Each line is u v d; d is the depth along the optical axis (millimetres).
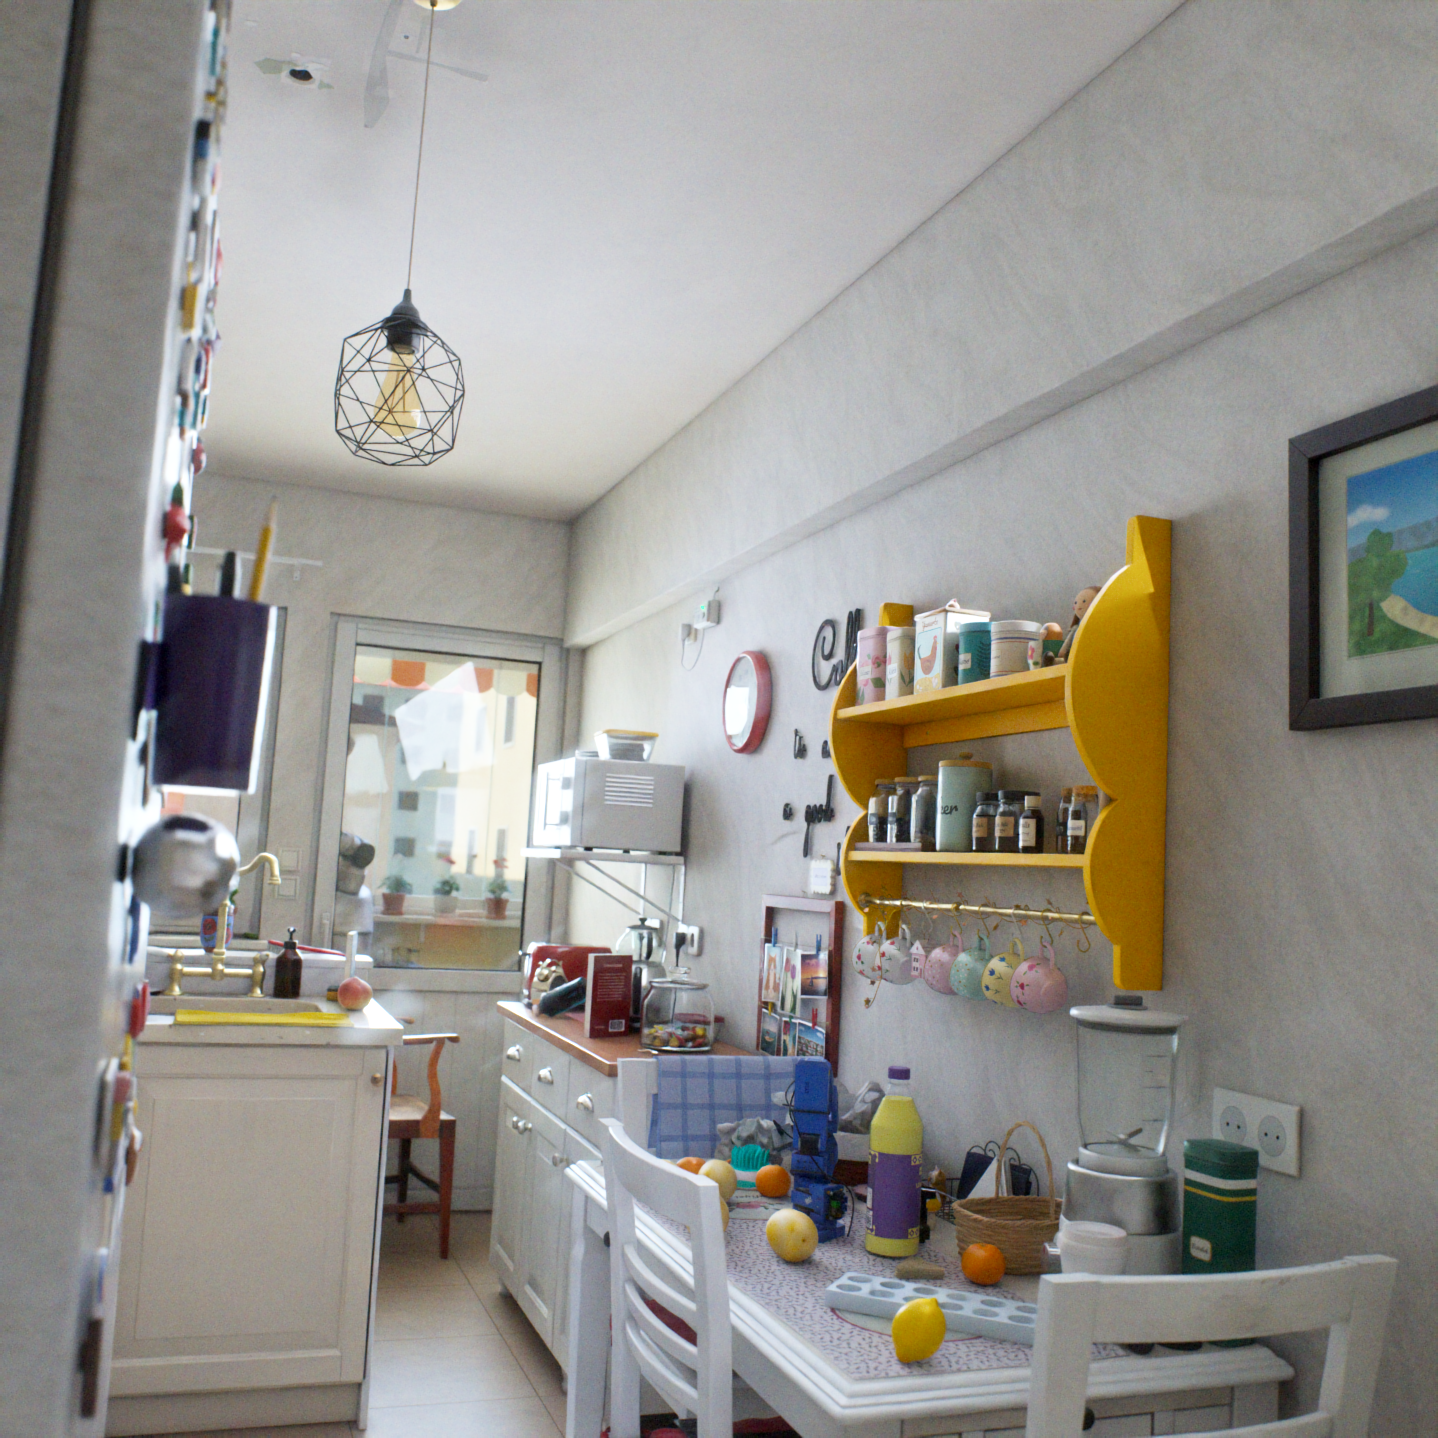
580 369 3712
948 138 2447
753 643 3671
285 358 3743
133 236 794
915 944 2499
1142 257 2071
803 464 3246
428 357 3681
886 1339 1662
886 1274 1938
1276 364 1896
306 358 3735
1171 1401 1638
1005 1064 2373
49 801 755
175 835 794
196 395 1133
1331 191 1712
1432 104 1570
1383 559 1678
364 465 4753
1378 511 1690
